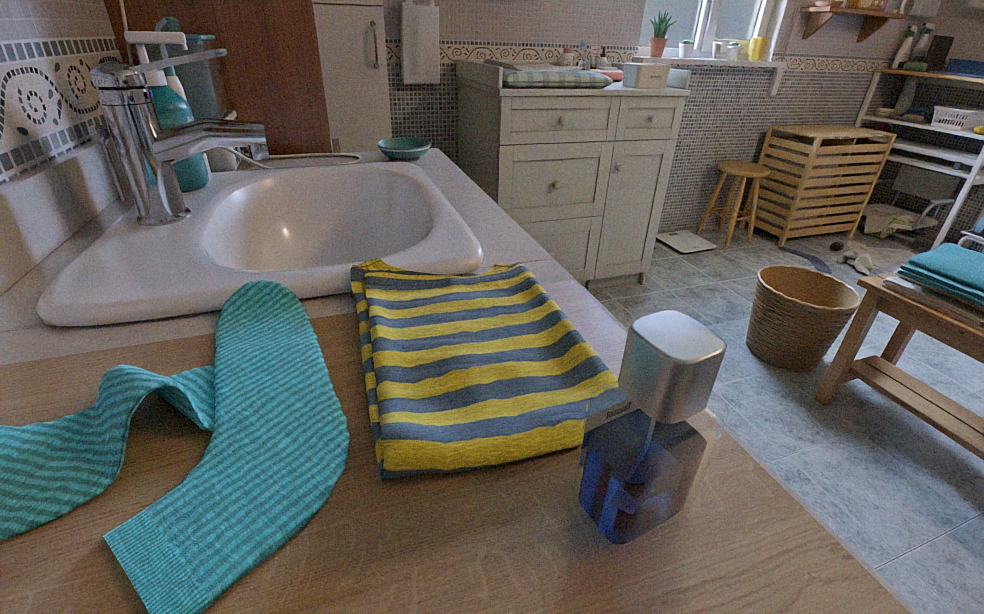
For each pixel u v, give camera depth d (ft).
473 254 1.447
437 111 7.225
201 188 1.971
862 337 4.813
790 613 0.606
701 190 9.800
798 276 6.190
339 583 0.625
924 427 5.008
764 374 5.747
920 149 9.316
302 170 2.275
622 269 7.380
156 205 1.564
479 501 0.744
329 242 2.361
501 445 0.791
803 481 4.337
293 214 2.279
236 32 2.474
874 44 9.491
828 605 0.616
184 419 0.878
